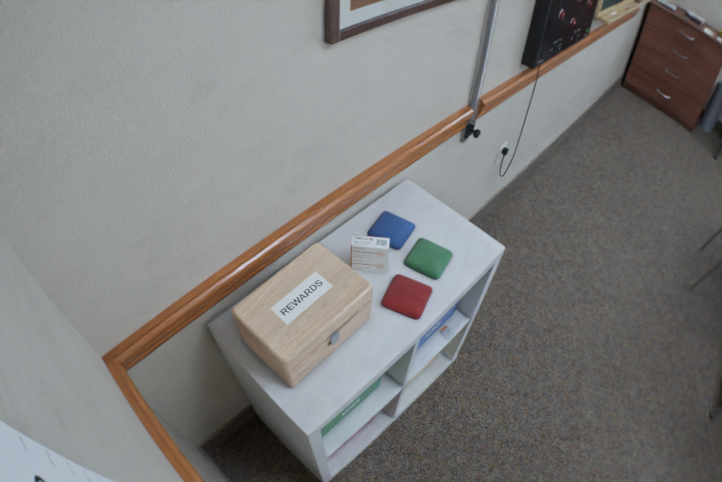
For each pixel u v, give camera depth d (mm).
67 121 566
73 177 629
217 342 1187
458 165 1799
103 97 596
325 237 1361
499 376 1877
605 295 2154
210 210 936
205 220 941
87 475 310
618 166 2821
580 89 2612
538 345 1974
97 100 591
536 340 1990
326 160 1145
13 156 515
